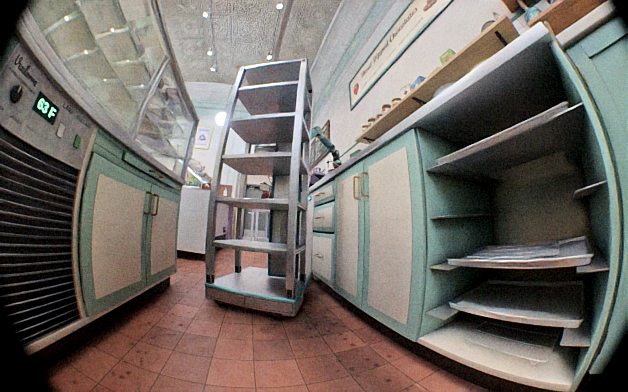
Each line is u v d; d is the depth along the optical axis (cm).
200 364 35.7
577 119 14.6
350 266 94.3
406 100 122.2
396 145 71.2
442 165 53.1
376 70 199.5
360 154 96.5
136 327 38.7
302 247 113.9
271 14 250.9
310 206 182.2
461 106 47.1
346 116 278.2
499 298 39.1
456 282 54.2
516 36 45.5
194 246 192.9
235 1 213.0
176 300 78.0
